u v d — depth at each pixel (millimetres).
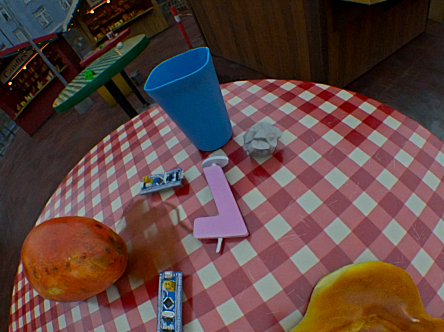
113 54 962
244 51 2159
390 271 88
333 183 163
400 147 154
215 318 134
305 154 189
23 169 3824
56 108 835
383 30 1389
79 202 271
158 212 208
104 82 791
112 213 232
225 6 1771
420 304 67
